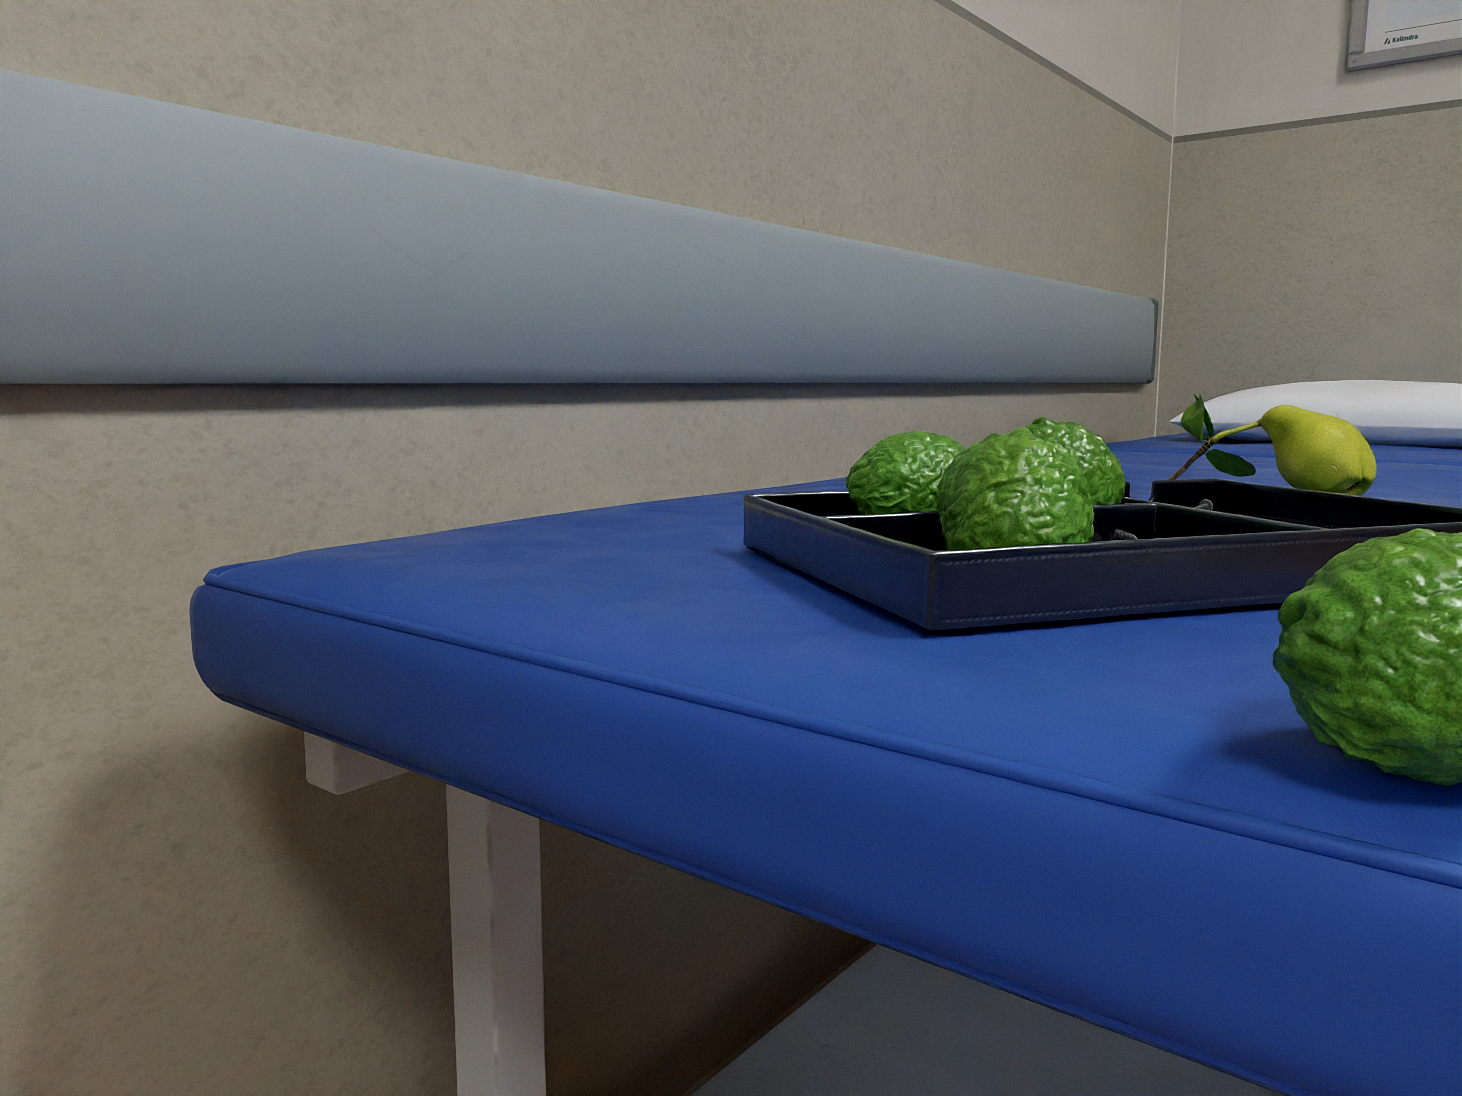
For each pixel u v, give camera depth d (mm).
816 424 1124
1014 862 264
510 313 759
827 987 1001
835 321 1092
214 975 653
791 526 481
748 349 983
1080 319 1632
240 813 657
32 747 562
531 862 636
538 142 794
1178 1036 247
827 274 1074
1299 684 236
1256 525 467
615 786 350
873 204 1174
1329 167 1828
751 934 1114
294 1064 703
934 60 1251
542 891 868
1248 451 1351
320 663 454
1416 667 215
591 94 832
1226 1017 237
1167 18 1896
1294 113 1851
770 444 1062
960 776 277
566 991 901
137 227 558
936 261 1261
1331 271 1843
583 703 357
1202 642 355
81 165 536
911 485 500
